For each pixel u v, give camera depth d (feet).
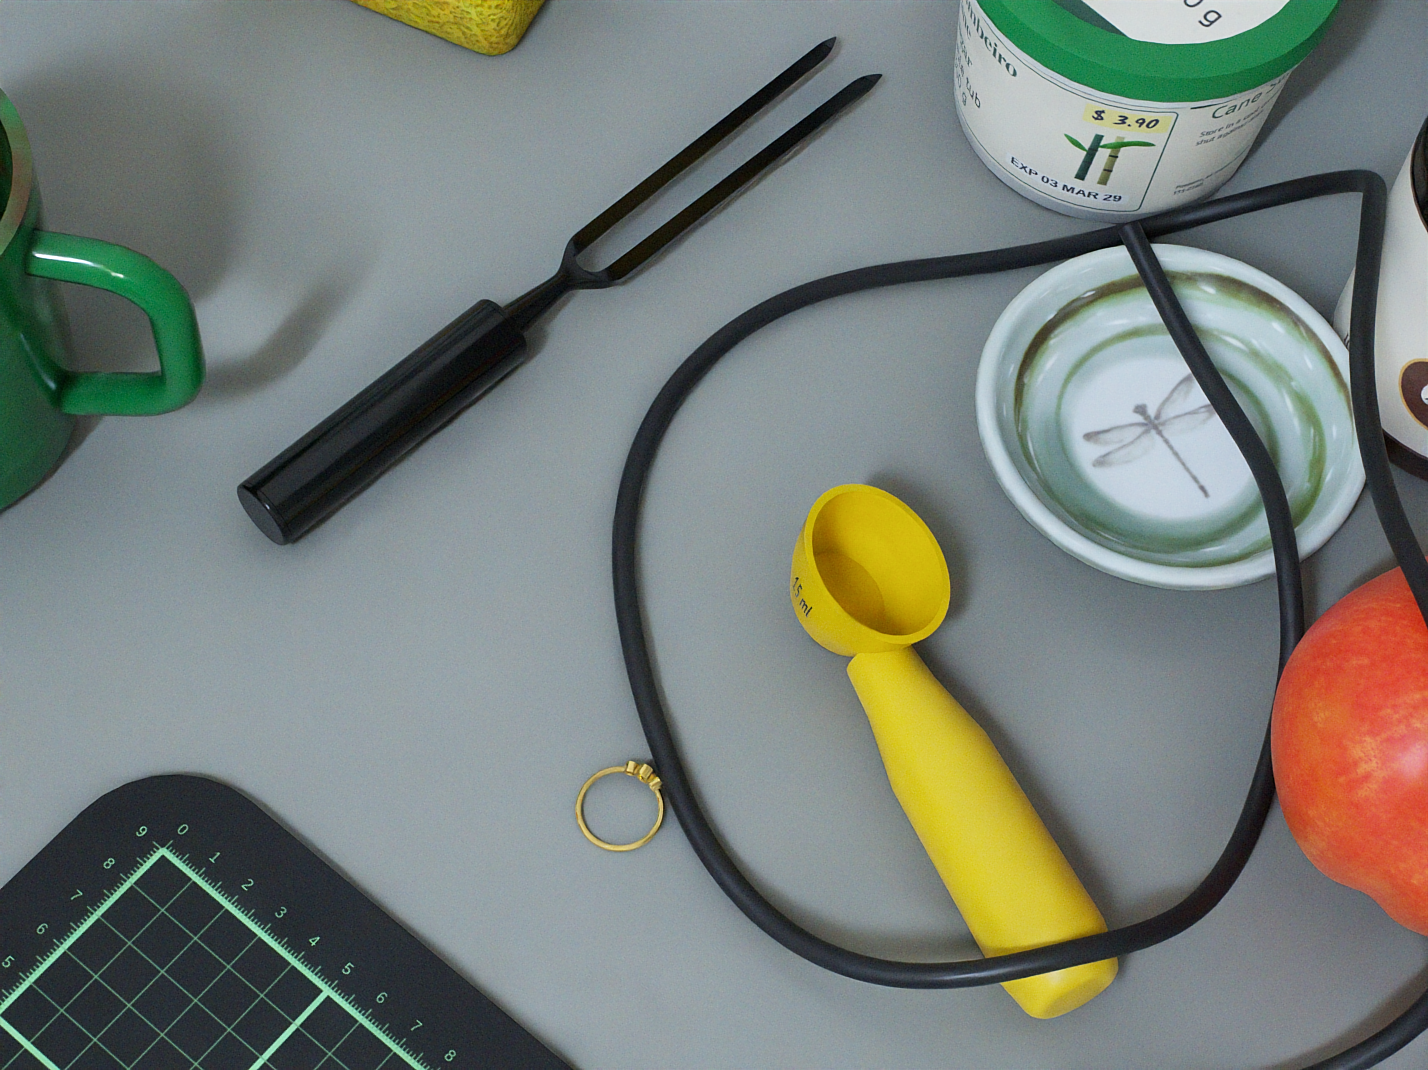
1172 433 2.111
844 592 2.025
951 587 2.063
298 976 1.866
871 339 2.169
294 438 2.088
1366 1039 1.829
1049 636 2.047
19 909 1.876
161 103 2.236
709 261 2.196
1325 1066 1.835
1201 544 2.058
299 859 1.908
